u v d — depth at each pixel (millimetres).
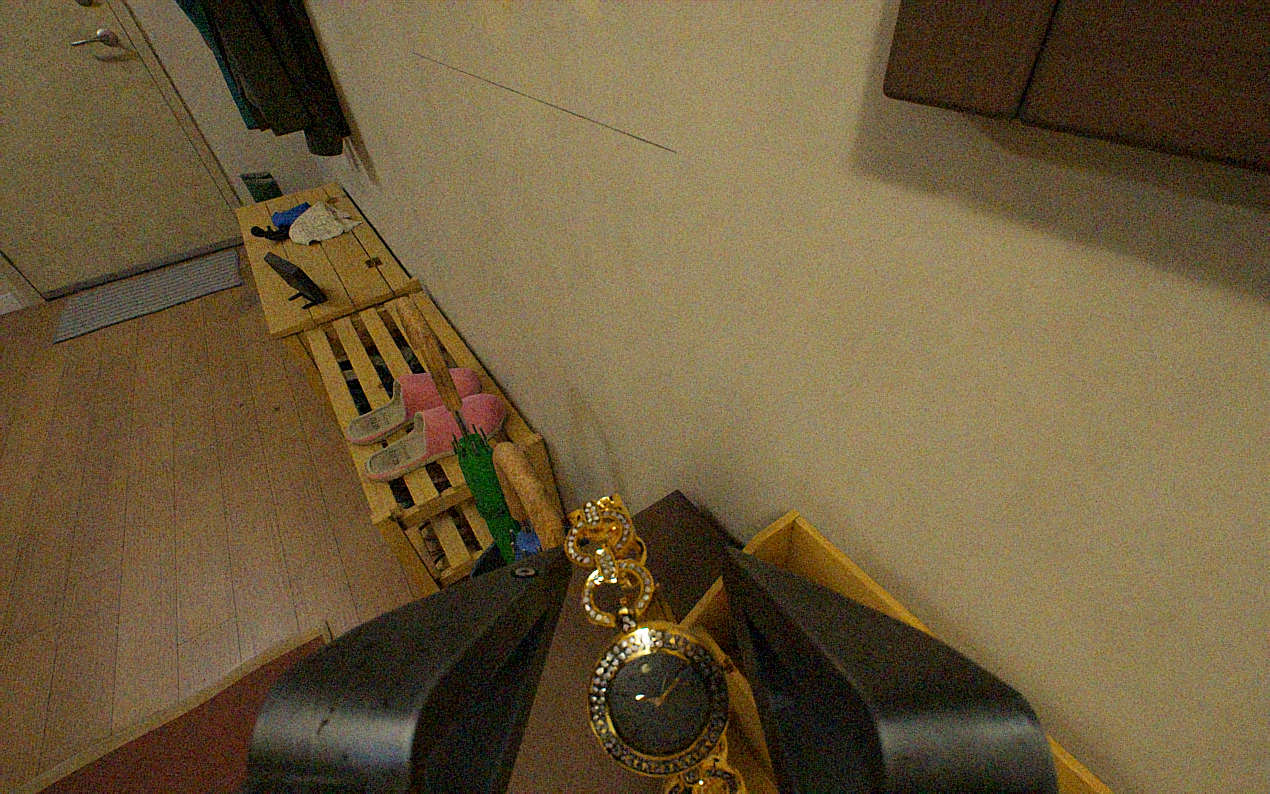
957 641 302
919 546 295
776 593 102
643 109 333
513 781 354
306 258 1734
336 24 977
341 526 1513
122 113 2462
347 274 1631
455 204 817
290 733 64
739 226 305
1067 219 173
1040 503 224
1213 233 147
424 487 938
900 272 232
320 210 1900
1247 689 188
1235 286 148
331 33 1051
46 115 2339
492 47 474
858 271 250
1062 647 245
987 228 195
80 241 2610
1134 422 182
